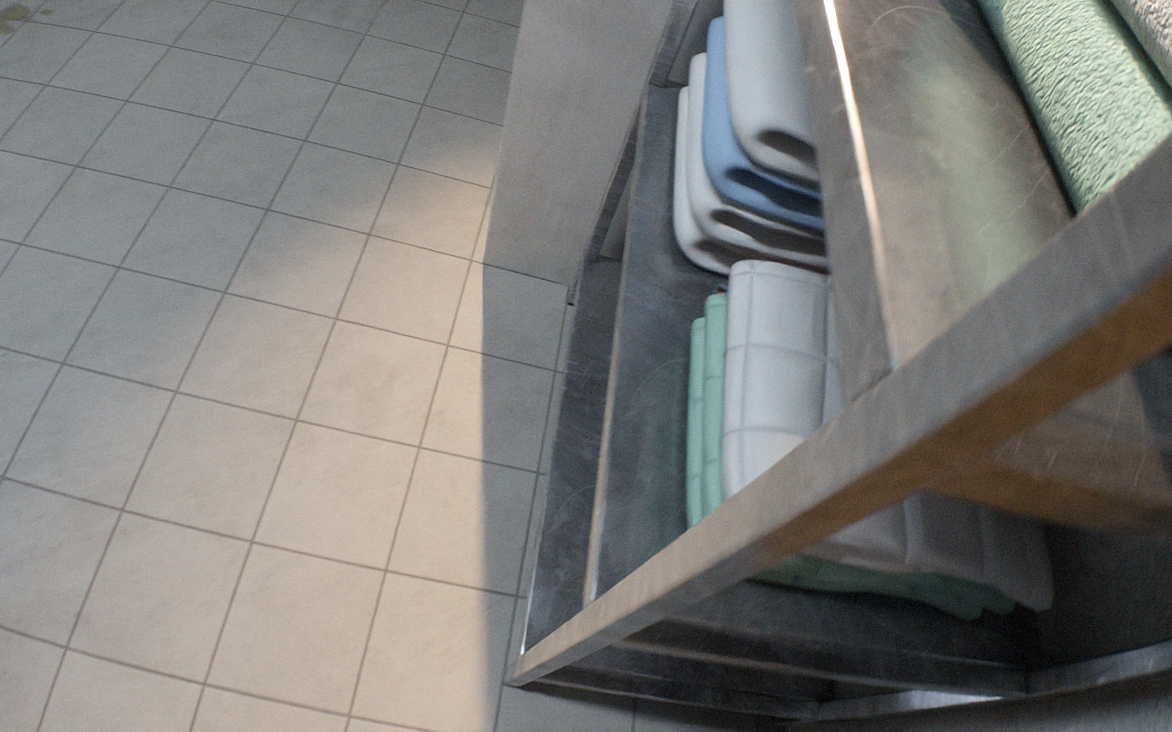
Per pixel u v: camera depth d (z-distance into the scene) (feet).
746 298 1.689
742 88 1.805
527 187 3.497
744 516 0.834
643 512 1.742
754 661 1.618
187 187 3.841
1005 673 1.758
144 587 2.754
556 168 3.360
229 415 3.235
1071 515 0.648
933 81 0.892
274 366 3.423
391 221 4.076
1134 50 0.734
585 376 3.311
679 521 1.754
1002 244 0.733
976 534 1.455
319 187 4.075
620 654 2.686
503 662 2.986
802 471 0.713
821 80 0.898
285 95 4.402
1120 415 0.643
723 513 0.902
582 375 3.310
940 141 0.811
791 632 1.674
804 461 0.714
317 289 3.713
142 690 2.556
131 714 2.499
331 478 3.210
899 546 1.394
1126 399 0.659
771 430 1.457
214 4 4.722
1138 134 0.682
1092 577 1.725
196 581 2.826
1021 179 0.822
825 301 1.696
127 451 3.018
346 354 3.558
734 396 1.534
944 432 0.523
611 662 2.661
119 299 3.383
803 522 0.731
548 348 3.891
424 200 4.223
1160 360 0.714
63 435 2.969
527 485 3.438
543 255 3.947
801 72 1.853
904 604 1.790
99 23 4.364
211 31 4.564
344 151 4.271
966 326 0.501
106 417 3.068
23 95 3.889
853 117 0.786
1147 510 0.617
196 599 2.790
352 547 3.075
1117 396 0.657
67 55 4.144
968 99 0.895
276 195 3.967
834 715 2.642
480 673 2.939
